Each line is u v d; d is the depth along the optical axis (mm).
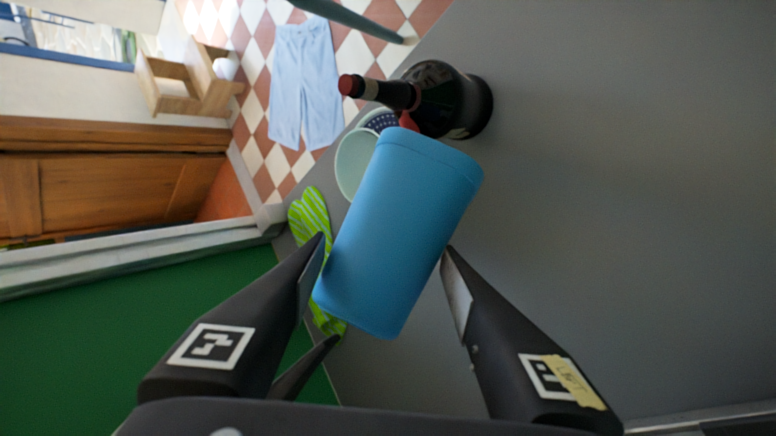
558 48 266
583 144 265
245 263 541
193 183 2432
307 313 550
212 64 2169
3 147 1567
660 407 258
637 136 243
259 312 97
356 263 156
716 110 215
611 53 245
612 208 259
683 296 239
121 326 403
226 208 2504
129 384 383
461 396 377
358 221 164
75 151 1844
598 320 277
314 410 63
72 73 1799
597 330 278
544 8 268
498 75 299
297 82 1748
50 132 1611
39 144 1626
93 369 370
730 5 205
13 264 342
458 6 313
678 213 234
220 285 500
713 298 229
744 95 206
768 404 214
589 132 261
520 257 310
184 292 464
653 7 227
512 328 104
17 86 1602
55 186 1873
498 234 321
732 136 212
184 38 2530
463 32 313
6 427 314
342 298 152
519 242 309
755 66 202
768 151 204
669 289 244
